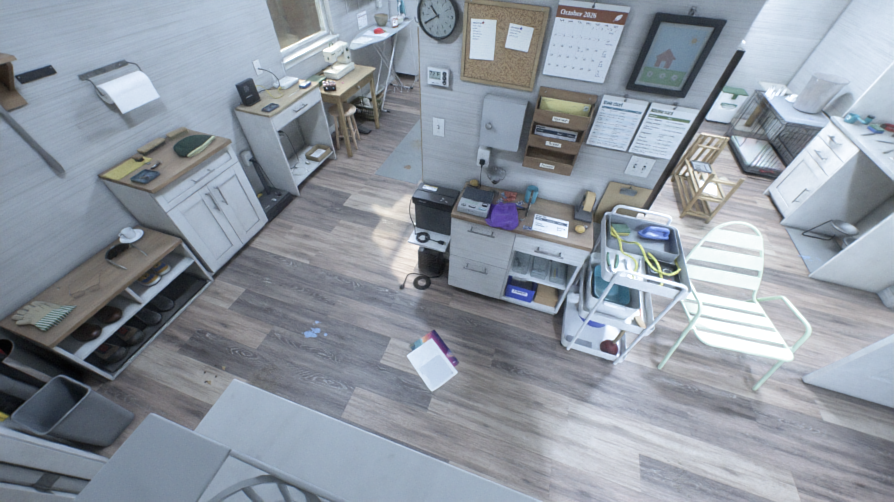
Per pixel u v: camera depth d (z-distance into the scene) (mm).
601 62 1482
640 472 1819
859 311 2606
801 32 4048
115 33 1941
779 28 4084
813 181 3039
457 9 1518
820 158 2965
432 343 2288
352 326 2356
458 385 2102
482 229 1999
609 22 1376
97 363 2090
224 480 348
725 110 4609
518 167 2004
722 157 4119
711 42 1314
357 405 2000
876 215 2906
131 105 1992
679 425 1989
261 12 2819
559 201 2079
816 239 3153
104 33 1895
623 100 1560
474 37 1581
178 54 2288
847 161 2752
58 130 1813
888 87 2736
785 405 2092
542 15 1439
